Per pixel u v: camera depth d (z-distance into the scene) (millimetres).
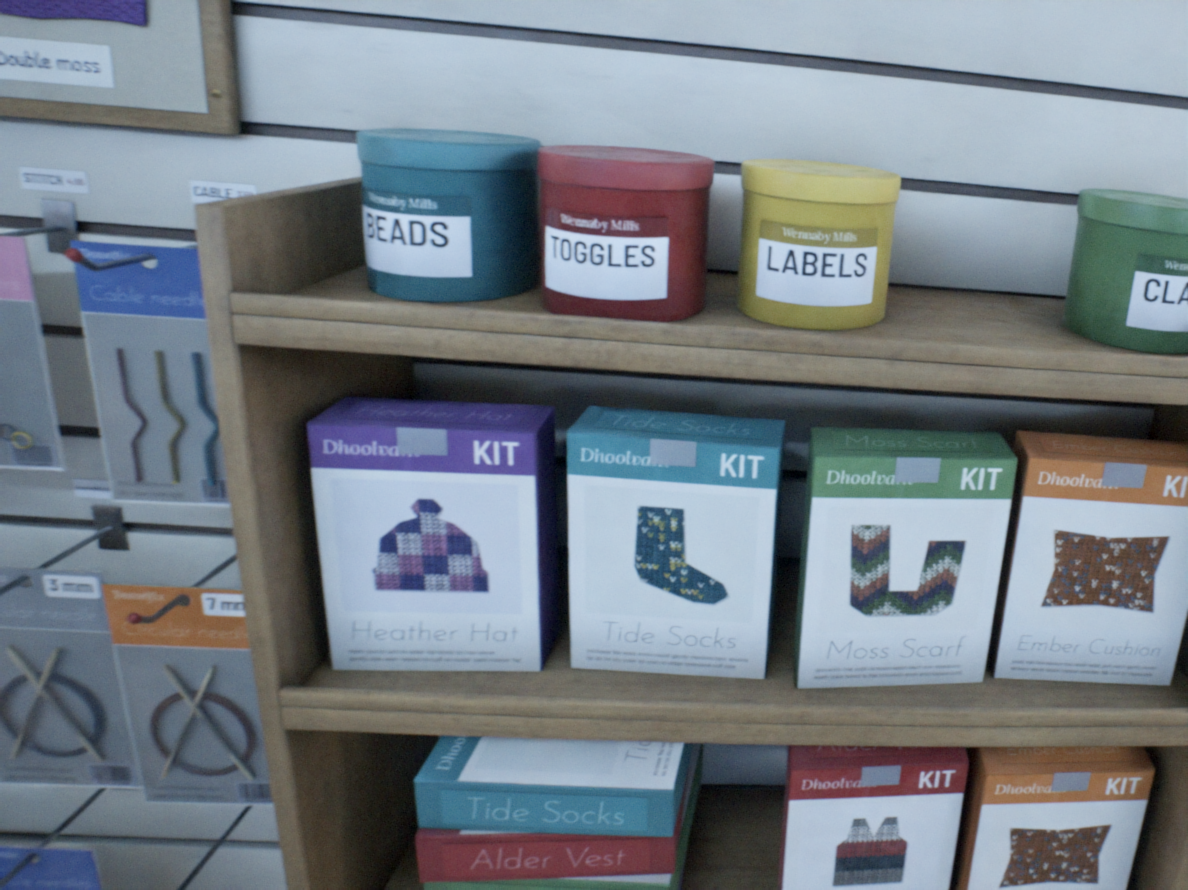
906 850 595
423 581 495
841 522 507
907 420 663
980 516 523
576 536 506
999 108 606
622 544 509
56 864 600
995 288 641
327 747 522
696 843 681
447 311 418
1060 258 640
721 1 569
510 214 482
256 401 433
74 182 557
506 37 569
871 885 600
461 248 462
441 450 476
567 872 549
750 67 582
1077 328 542
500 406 514
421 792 523
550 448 517
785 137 597
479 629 509
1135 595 552
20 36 517
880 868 596
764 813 719
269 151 565
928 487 511
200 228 397
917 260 630
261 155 565
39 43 518
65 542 624
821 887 593
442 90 566
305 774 498
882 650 538
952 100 601
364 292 470
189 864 712
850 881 596
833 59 594
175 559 636
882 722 509
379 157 442
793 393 648
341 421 467
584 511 502
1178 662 599
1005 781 576
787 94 589
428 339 421
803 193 466
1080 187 627
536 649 519
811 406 652
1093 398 465
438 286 462
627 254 448
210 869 715
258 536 443
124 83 530
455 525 489
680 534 509
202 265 402
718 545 513
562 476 648
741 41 577
